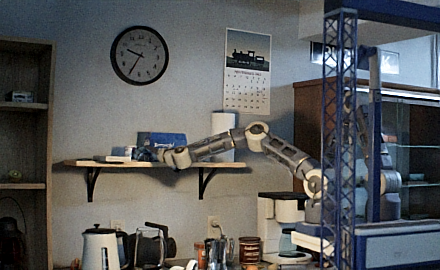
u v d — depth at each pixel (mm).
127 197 2497
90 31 2394
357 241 1783
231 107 2866
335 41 3219
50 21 2272
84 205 2361
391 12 1872
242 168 2906
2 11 2130
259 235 2703
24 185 1948
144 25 2568
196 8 2749
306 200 2632
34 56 2209
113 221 2442
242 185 2903
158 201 2598
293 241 2159
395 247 1840
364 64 2142
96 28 2413
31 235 2179
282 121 3077
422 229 1900
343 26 1872
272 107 3037
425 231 1910
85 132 2375
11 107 1959
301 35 3135
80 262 2214
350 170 1805
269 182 3012
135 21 2538
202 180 2749
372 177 2081
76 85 2351
